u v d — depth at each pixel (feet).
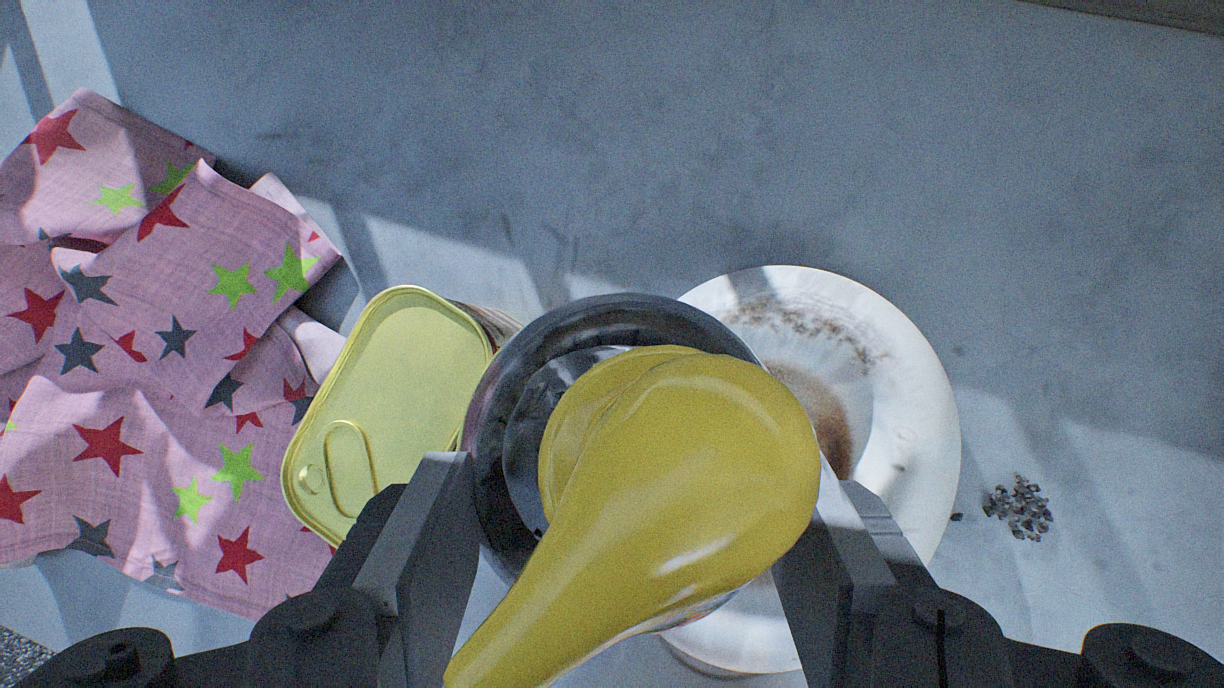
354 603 0.259
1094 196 0.985
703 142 1.105
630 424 0.200
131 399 1.278
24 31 1.404
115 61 1.353
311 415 0.934
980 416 1.005
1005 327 1.003
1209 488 0.942
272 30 1.281
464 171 1.190
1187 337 0.954
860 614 0.274
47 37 1.391
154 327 1.256
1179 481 0.950
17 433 1.240
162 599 1.285
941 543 1.010
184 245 1.172
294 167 1.260
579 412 0.265
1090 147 0.988
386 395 0.913
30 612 1.347
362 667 0.229
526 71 1.173
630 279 1.122
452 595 0.341
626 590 0.188
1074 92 0.995
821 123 1.068
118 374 1.301
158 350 1.257
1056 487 0.981
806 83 1.075
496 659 0.187
